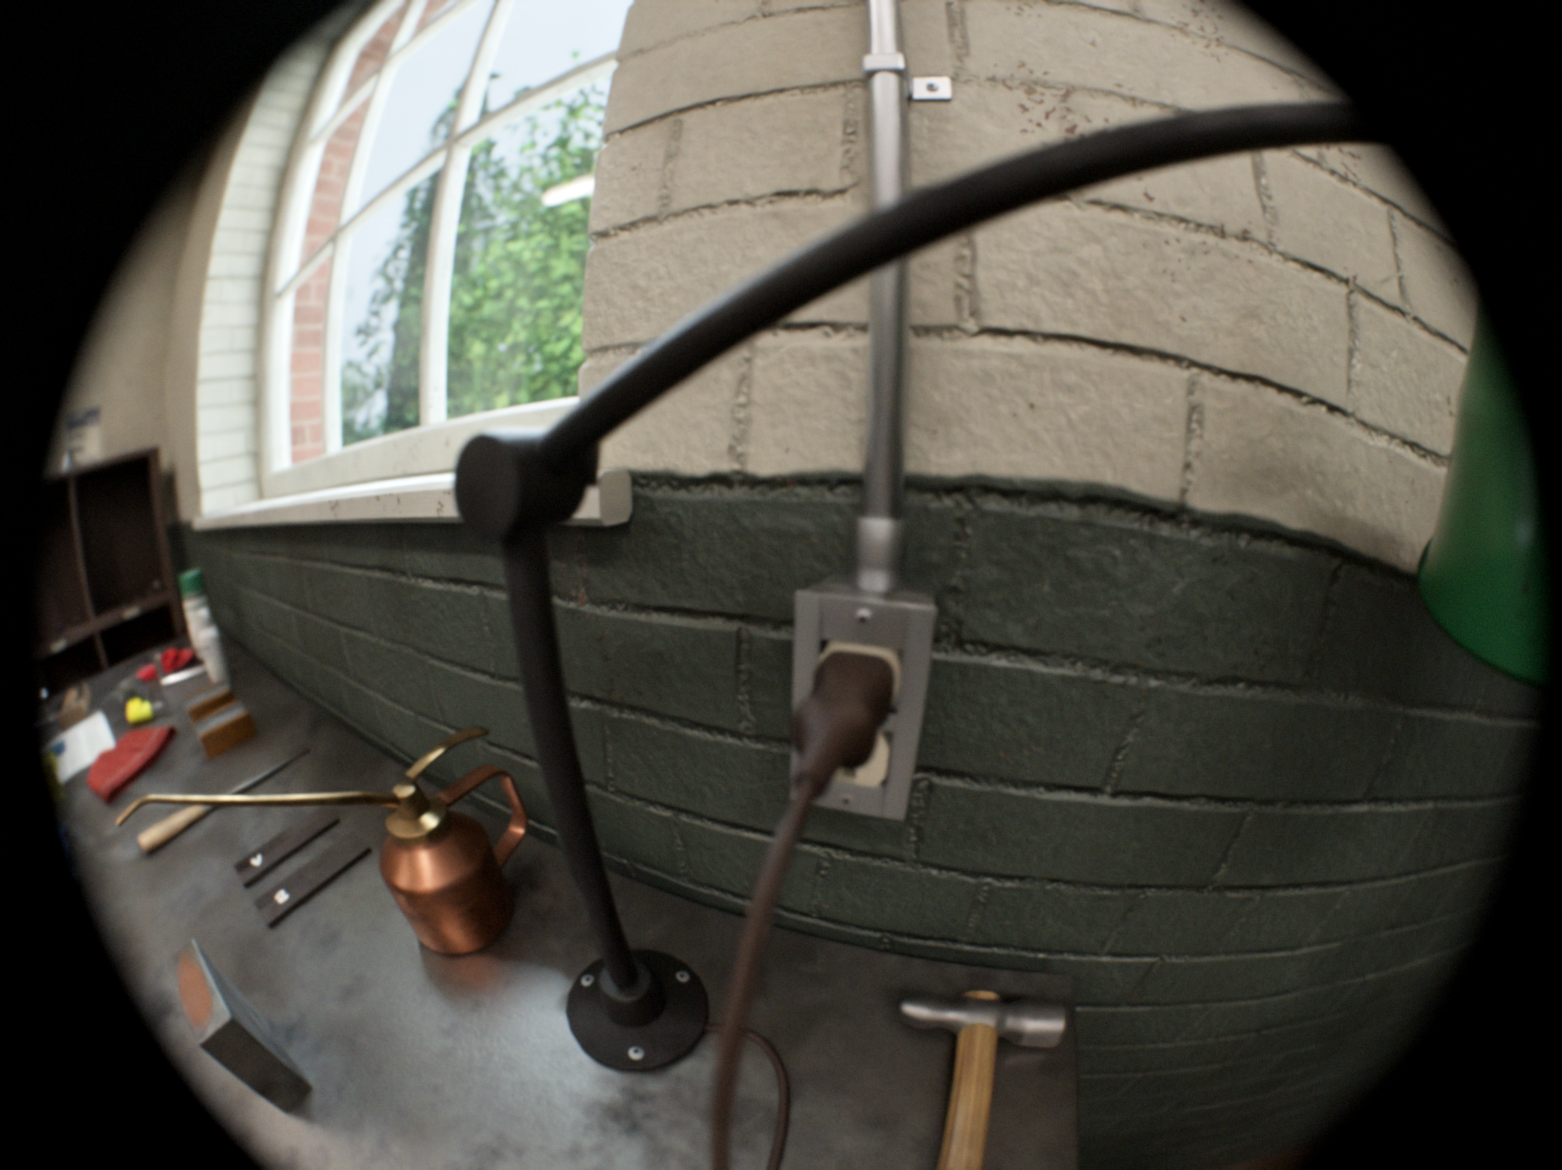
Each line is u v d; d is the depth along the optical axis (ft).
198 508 2.331
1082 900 0.850
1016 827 0.847
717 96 0.583
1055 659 0.737
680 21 0.521
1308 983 0.701
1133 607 0.672
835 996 0.850
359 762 1.399
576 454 0.429
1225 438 0.546
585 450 0.429
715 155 0.630
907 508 0.742
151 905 0.462
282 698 1.704
